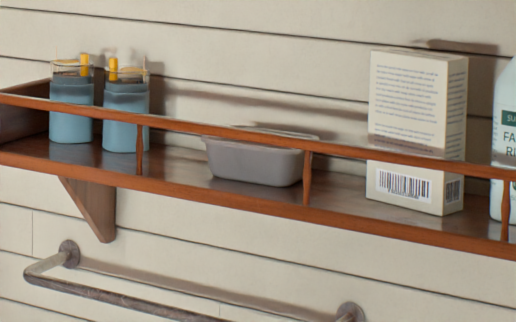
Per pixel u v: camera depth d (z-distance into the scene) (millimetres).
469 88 1698
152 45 1973
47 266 2025
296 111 1843
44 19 2087
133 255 2021
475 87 1693
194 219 1953
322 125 1822
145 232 2010
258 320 1904
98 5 2025
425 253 1749
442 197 1588
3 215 2165
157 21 1967
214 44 1911
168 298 1991
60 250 2095
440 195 1590
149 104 1984
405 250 1765
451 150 1593
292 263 1867
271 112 1866
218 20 1905
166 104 1967
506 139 1557
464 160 1616
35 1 2095
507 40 1666
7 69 2138
